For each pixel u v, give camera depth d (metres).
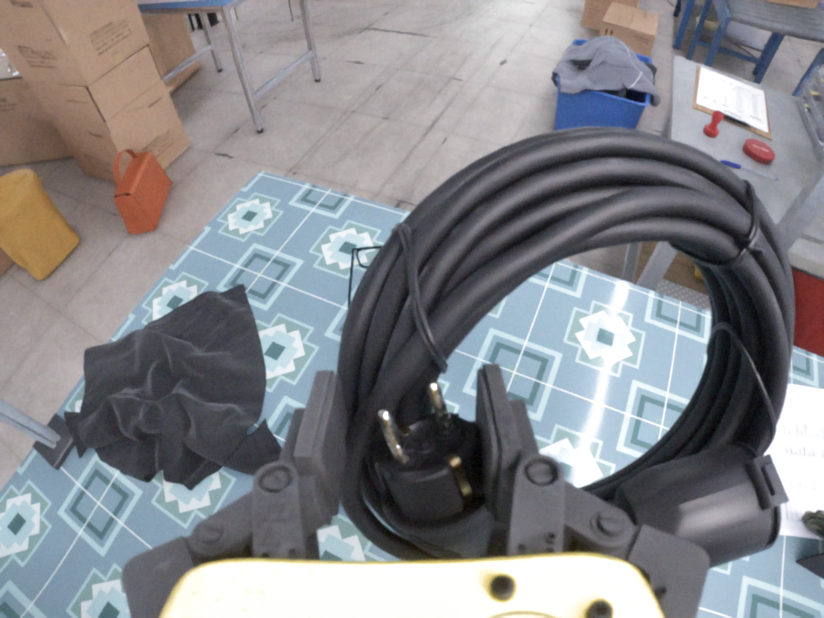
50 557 0.410
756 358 0.171
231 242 0.684
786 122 0.983
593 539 0.094
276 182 0.762
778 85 2.604
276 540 0.093
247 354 0.565
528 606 0.070
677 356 0.542
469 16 3.094
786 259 0.161
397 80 2.496
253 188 0.756
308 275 0.639
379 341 0.158
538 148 0.141
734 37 2.678
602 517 0.097
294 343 0.575
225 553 0.096
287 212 0.716
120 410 0.479
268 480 0.109
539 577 0.076
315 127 2.241
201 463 0.482
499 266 0.134
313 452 0.116
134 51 1.665
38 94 1.732
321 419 0.127
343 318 0.595
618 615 0.066
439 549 0.142
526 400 0.520
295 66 2.281
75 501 0.452
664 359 0.541
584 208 0.133
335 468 0.132
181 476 0.471
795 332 1.141
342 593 0.074
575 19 3.094
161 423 0.478
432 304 0.147
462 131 2.165
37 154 2.292
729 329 0.179
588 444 0.485
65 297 1.672
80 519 0.439
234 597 0.073
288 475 0.112
